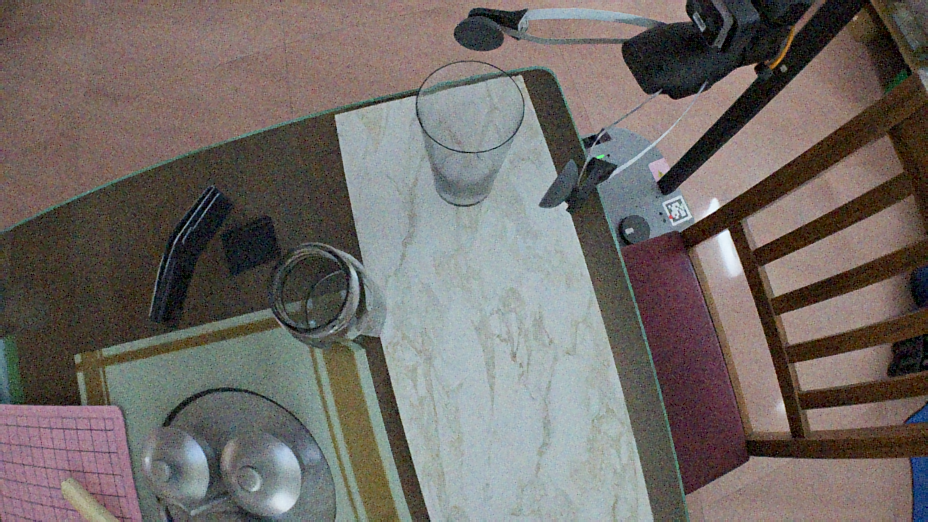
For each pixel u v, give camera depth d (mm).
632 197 1167
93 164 1295
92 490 407
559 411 464
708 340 800
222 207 476
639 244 836
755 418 1205
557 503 442
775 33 358
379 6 1460
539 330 482
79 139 1315
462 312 483
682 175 1062
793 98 1470
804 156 541
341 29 1433
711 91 1446
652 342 796
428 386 465
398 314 480
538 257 499
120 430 429
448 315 482
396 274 489
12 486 389
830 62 1538
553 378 471
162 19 1438
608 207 1158
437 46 1428
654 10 1515
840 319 1285
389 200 506
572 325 484
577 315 487
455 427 456
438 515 434
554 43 386
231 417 446
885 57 1595
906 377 435
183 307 469
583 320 486
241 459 376
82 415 428
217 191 452
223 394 451
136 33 1423
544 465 451
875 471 1162
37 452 408
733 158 1391
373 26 1439
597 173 344
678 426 763
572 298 491
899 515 1117
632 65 388
